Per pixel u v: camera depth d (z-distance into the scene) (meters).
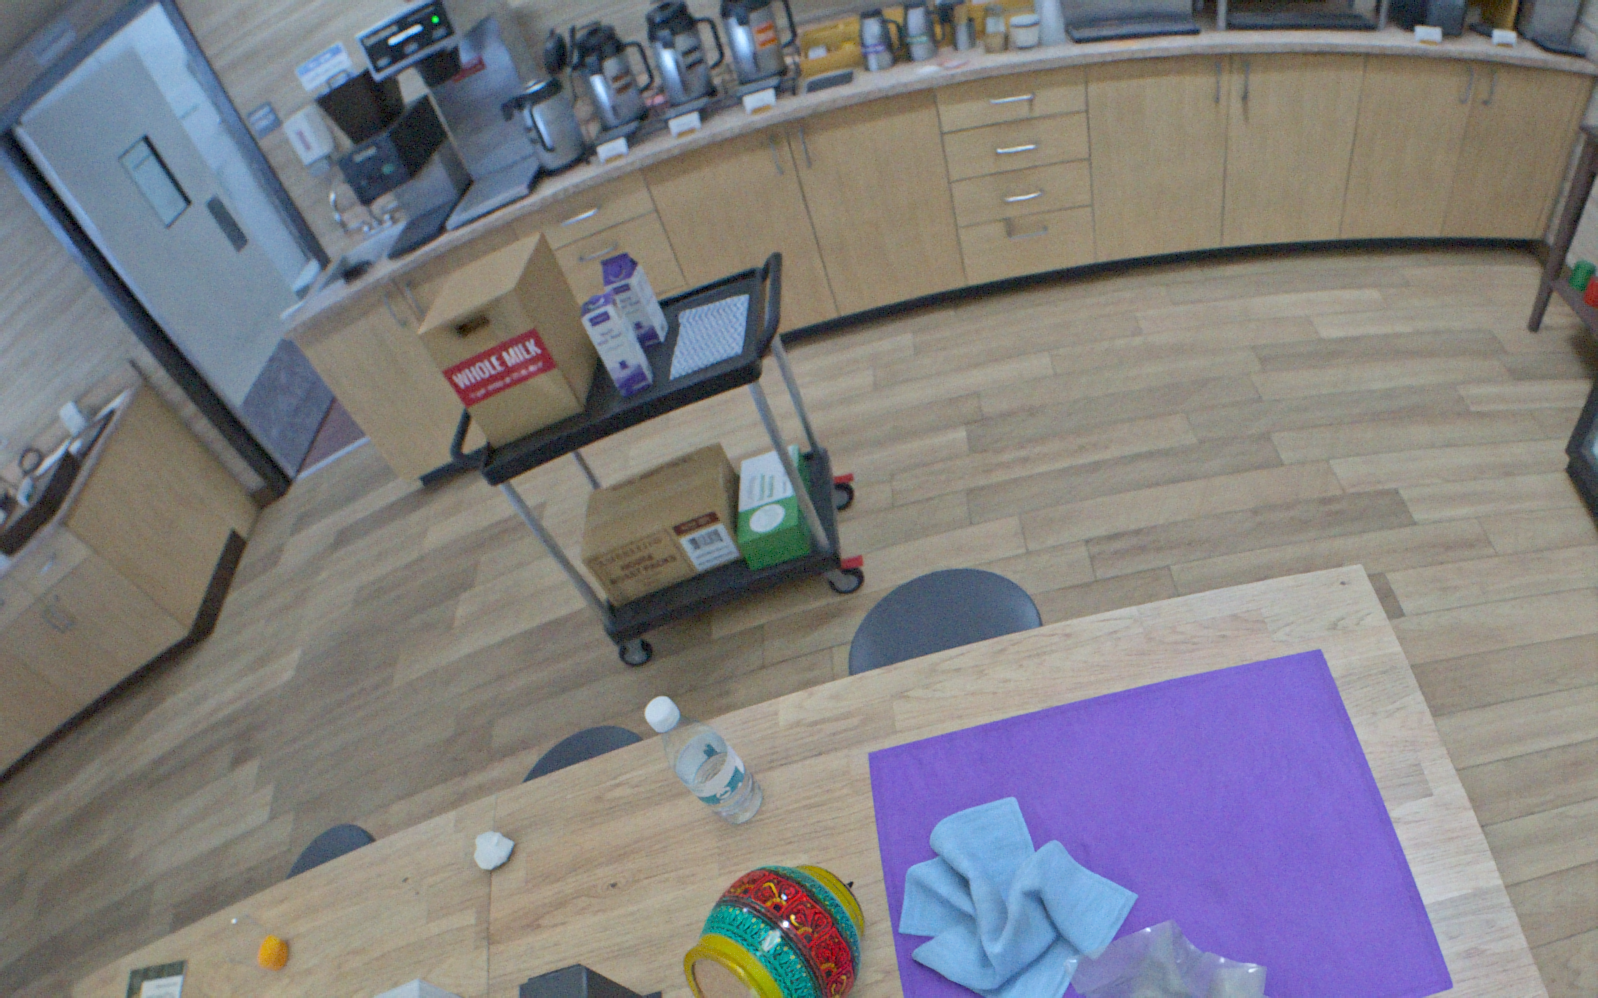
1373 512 2.403
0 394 1.079
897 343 2.628
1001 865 0.938
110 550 1.542
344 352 1.715
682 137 1.749
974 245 2.471
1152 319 2.705
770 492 1.979
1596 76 2.256
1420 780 1.008
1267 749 1.010
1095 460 2.425
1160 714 1.019
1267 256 2.903
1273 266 2.876
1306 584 1.102
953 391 2.530
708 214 2.002
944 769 0.980
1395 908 0.950
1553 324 2.862
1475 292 2.902
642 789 0.953
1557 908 1.997
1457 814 0.995
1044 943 0.884
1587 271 2.511
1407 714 1.039
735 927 0.734
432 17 1.057
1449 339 2.760
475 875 0.898
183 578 1.945
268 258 1.974
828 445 2.428
